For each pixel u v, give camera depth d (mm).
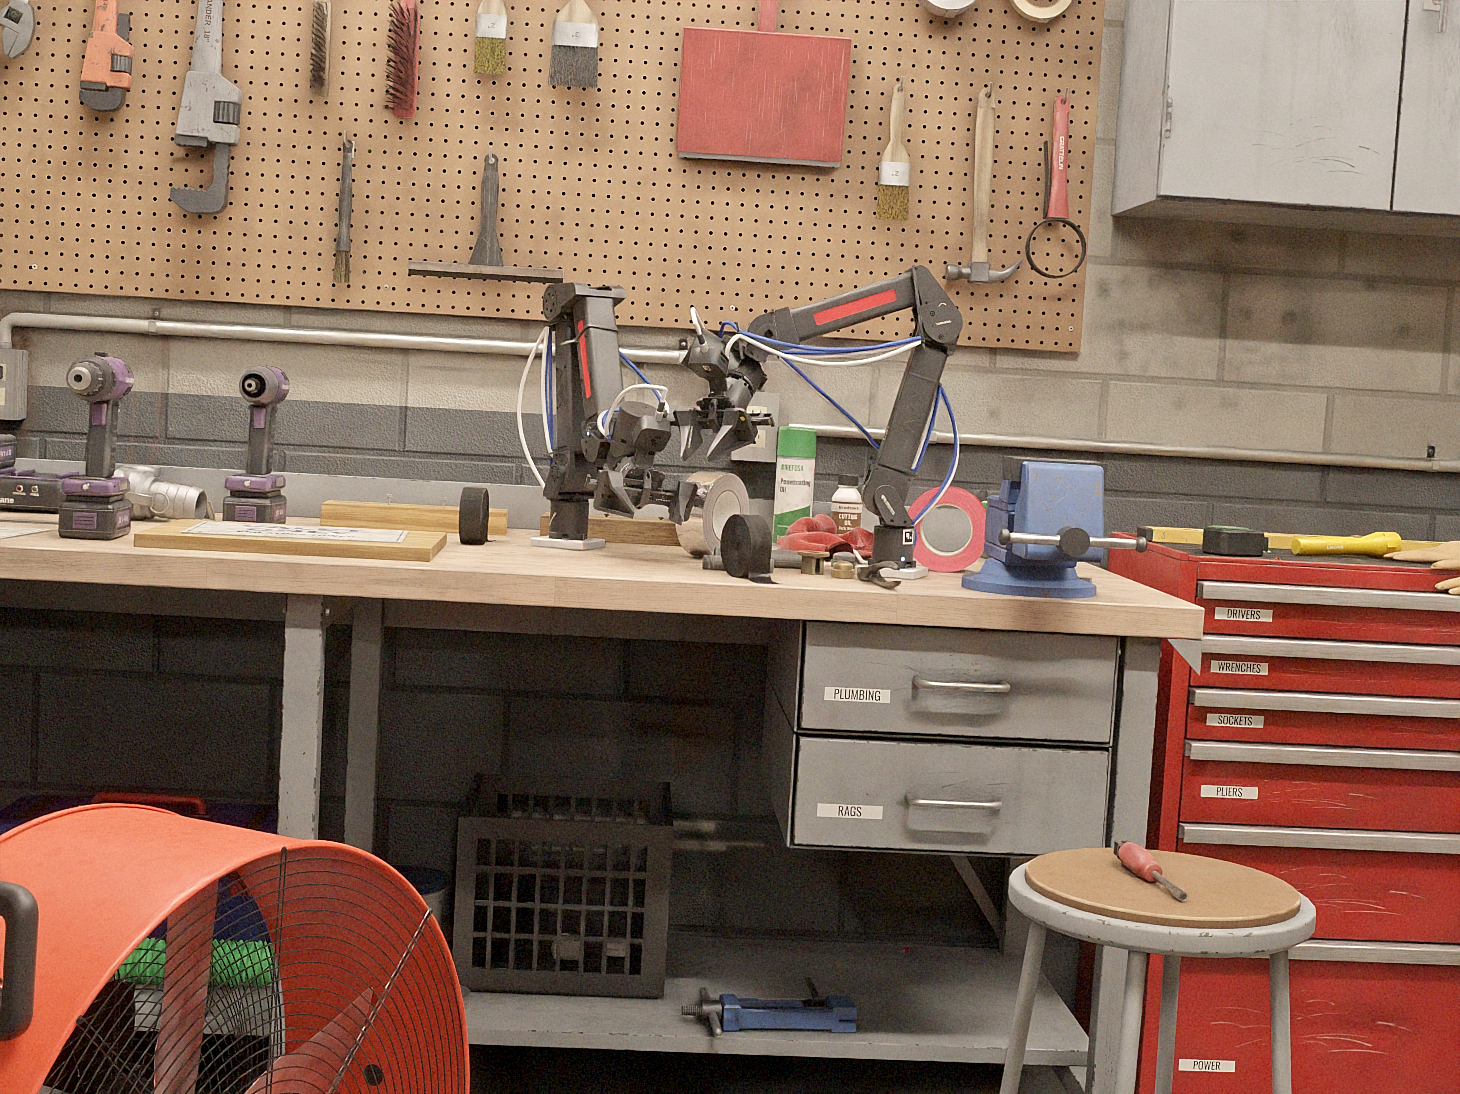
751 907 3341
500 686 3284
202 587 2485
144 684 3250
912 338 2688
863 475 3288
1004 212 3242
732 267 3225
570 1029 2775
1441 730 2932
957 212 3238
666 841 2907
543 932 3221
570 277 3211
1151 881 2203
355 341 3198
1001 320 3257
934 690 2580
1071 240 3252
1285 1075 2170
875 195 3228
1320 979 2955
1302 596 2876
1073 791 2602
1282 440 3324
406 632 3268
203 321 3205
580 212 3203
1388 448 3335
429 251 3195
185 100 3094
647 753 3308
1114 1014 2642
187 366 3210
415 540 2683
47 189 3152
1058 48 3224
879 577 2626
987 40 3216
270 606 3183
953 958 3245
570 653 3286
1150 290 3289
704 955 3180
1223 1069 2958
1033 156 3237
